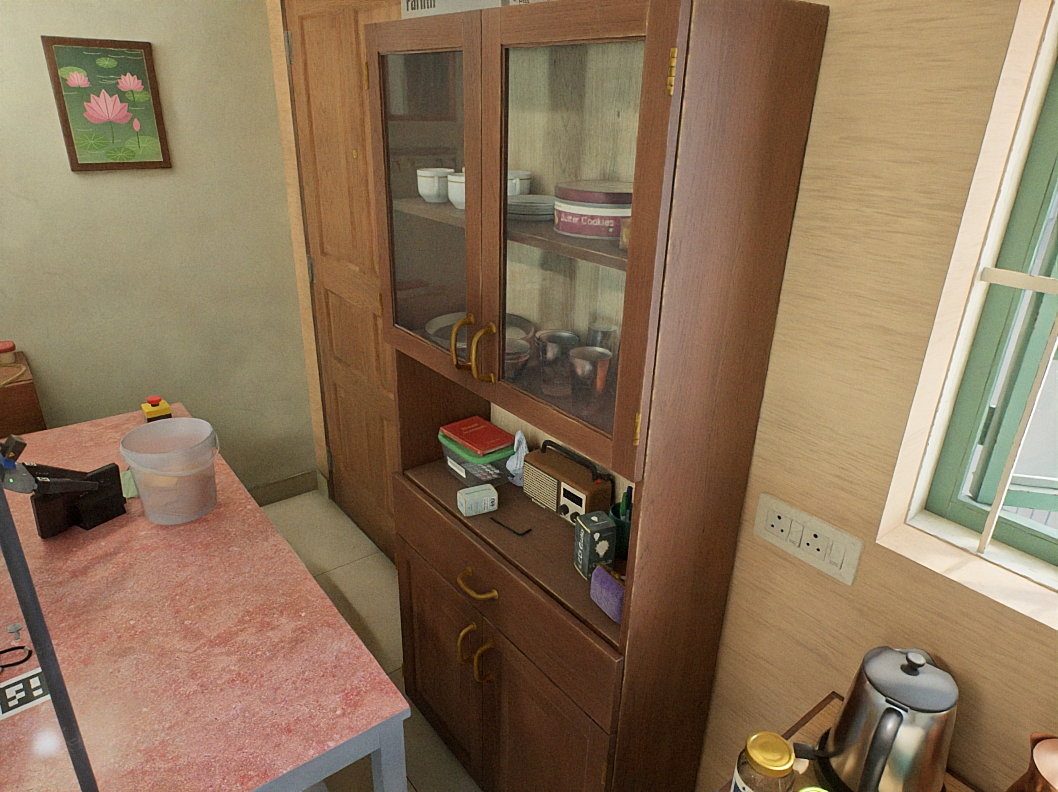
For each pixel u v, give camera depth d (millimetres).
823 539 1162
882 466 1060
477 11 1079
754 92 919
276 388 2948
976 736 1042
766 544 1268
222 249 2633
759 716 1380
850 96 973
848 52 962
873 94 949
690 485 1141
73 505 1611
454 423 1758
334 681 1226
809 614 1229
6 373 2153
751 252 1033
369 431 2637
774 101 951
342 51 2121
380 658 2267
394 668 2229
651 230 905
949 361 1034
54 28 2128
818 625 1219
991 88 843
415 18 1215
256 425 2947
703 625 1334
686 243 935
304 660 1270
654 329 957
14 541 759
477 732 1704
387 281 1529
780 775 928
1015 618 960
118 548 1565
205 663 1258
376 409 2517
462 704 1744
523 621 1402
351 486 2904
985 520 1115
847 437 1094
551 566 1413
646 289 936
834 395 1095
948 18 861
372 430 2591
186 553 1553
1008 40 819
